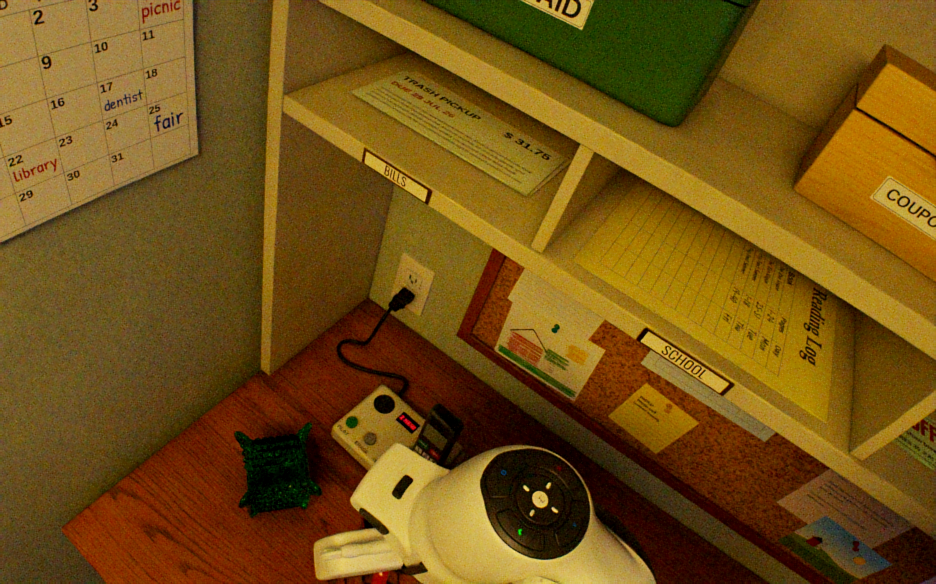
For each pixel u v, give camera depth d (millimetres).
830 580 737
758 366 425
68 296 496
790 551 755
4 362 468
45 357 509
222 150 566
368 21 435
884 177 341
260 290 785
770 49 488
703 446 755
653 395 761
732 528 790
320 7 506
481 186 506
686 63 365
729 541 831
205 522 694
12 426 515
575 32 397
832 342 474
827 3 443
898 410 356
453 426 694
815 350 459
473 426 901
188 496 711
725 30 344
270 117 558
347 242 834
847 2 434
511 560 317
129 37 397
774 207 354
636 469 869
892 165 335
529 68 410
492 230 470
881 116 327
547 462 348
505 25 424
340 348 938
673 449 789
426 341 1001
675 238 525
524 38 421
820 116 490
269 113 556
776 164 408
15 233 404
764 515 751
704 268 502
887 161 336
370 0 429
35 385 516
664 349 429
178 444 756
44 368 515
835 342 478
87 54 376
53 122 383
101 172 445
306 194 667
